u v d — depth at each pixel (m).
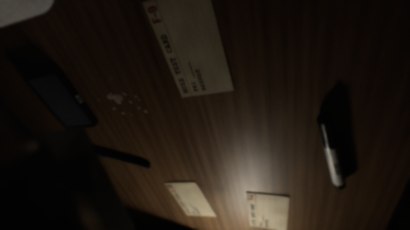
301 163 0.334
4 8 0.214
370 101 0.247
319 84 0.250
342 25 0.209
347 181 0.333
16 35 0.318
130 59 0.294
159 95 0.321
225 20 0.233
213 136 0.345
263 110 0.291
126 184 0.516
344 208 0.373
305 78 0.250
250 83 0.271
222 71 0.269
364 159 0.299
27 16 0.255
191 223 0.558
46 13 0.282
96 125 0.403
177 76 0.290
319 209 0.392
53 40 0.307
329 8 0.203
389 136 0.268
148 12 0.246
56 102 0.371
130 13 0.254
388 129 0.263
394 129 0.261
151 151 0.411
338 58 0.228
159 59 0.283
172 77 0.295
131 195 0.545
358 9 0.198
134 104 0.345
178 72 0.285
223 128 0.329
